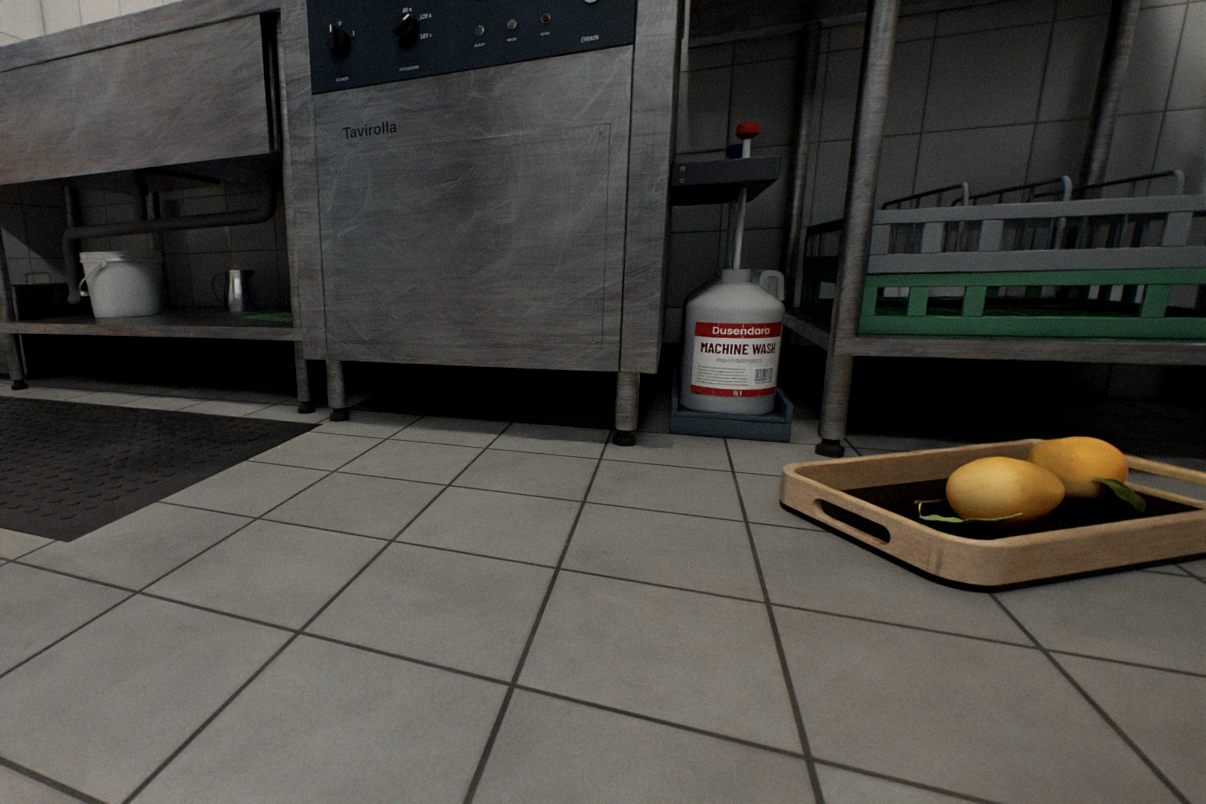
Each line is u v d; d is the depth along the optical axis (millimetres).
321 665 505
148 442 1175
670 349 1676
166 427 1286
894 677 473
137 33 1321
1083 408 1258
